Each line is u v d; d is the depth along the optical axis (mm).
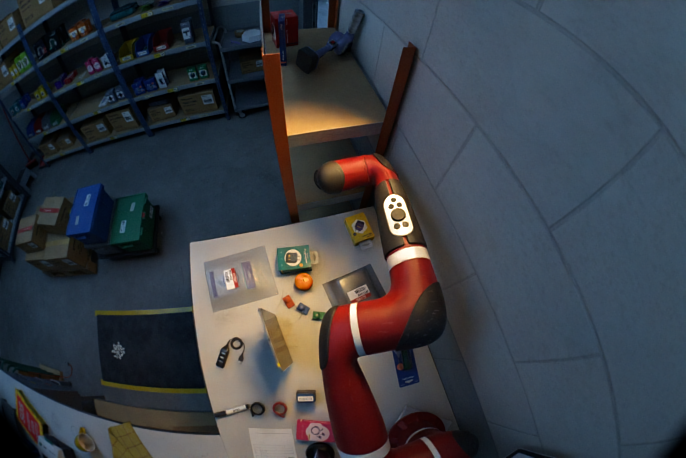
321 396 604
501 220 397
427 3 465
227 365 619
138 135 2261
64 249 1036
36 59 1019
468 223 491
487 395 423
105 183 1832
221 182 2059
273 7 2105
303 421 526
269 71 475
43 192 1542
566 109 246
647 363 95
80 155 1962
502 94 350
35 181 1574
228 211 1905
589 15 173
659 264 124
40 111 1506
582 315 227
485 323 451
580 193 243
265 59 450
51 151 1685
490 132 394
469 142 452
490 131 394
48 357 630
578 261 245
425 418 553
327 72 847
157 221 1611
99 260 1390
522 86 308
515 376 344
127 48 1633
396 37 627
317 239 952
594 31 176
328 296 823
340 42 861
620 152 181
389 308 383
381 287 862
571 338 238
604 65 178
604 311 192
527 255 342
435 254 639
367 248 952
